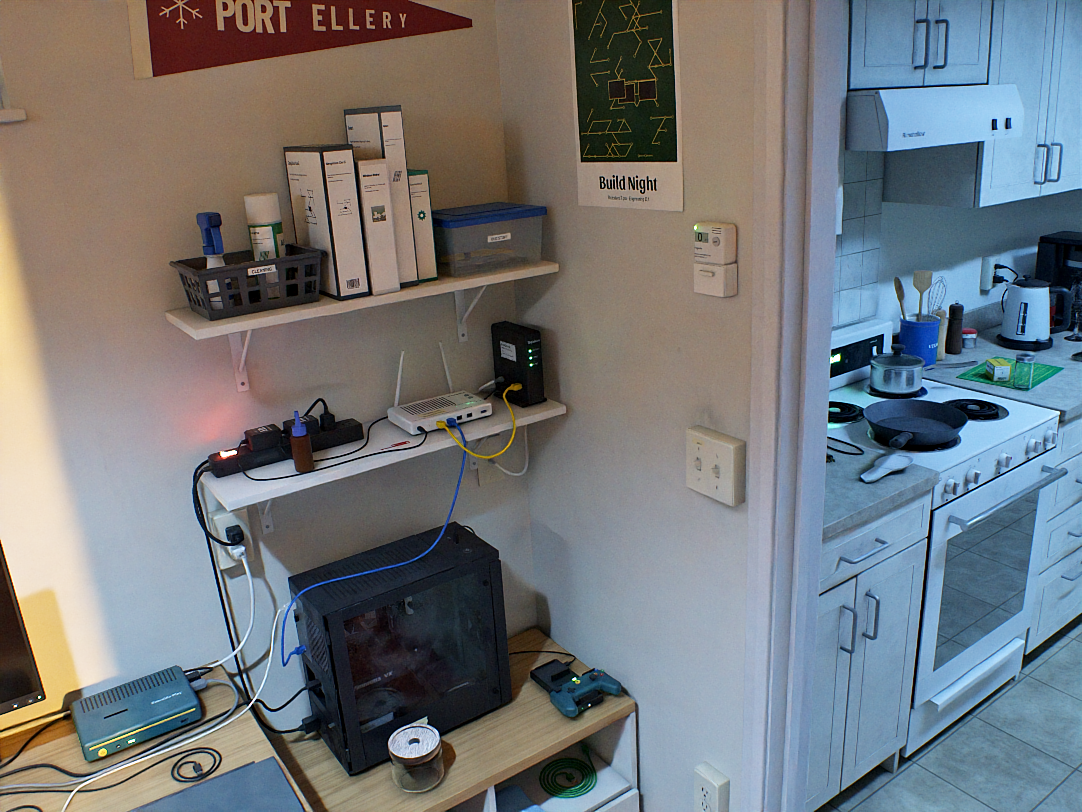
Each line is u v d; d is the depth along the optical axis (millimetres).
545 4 1734
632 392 1792
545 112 1815
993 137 2272
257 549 1849
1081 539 2740
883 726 2269
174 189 1596
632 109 1600
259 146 1664
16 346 1506
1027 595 2583
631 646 2005
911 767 2429
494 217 1759
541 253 1943
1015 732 2526
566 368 1965
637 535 1889
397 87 1792
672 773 1985
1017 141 2547
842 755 2189
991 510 2203
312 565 1931
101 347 1586
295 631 1944
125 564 1698
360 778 1821
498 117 1939
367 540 1996
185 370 1682
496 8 1870
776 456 1504
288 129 1688
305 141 1712
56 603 1640
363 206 1588
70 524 1623
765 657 1628
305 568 1923
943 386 2698
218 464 1657
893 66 2148
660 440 1754
